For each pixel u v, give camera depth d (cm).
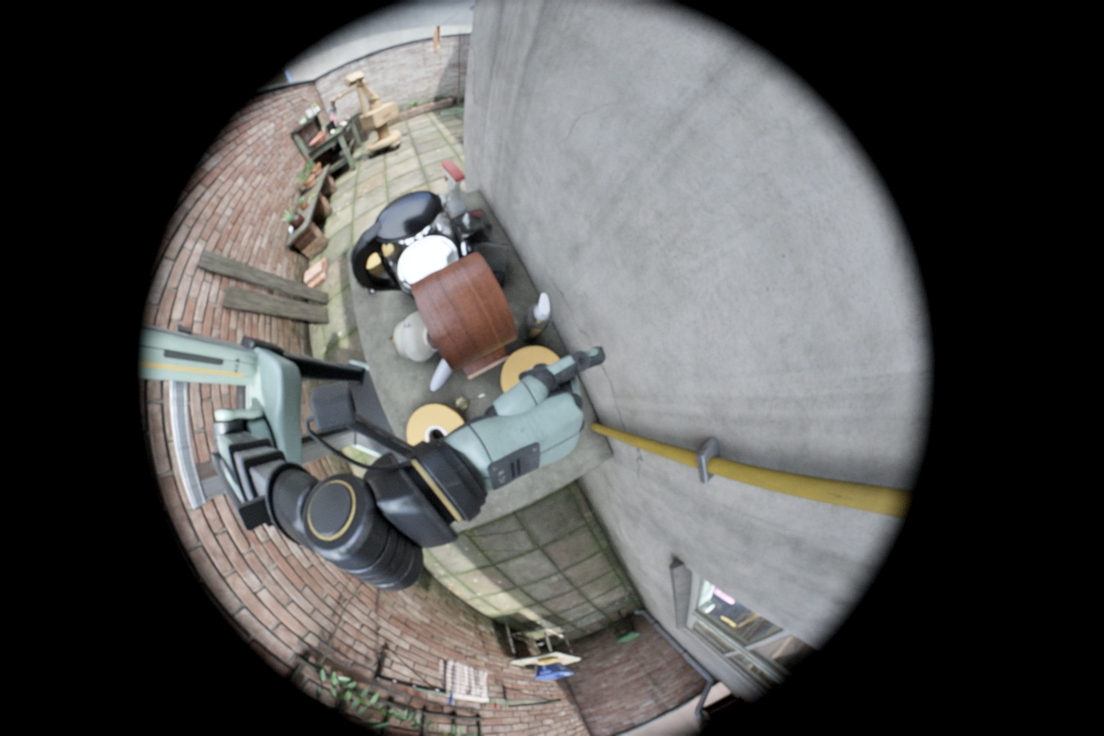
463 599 113.3
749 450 14.6
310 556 27.9
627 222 19.1
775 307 8.5
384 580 6.1
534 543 131.0
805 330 6.1
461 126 143.4
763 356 11.3
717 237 10.9
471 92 16.4
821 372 5.0
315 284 105.7
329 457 91.8
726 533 18.2
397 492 9.2
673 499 33.1
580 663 69.6
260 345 21.4
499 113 19.4
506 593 121.8
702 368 19.3
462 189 138.4
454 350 26.4
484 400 49.4
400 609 51.3
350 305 117.7
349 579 40.5
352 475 9.3
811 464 5.5
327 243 109.5
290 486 6.3
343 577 37.6
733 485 17.4
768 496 11.1
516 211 40.9
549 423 15.3
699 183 8.8
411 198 24.3
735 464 15.0
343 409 7.8
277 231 43.7
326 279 111.6
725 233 9.9
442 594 99.3
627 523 68.9
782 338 8.7
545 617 123.7
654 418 31.8
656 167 11.1
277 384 21.4
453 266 25.9
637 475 45.6
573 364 17.9
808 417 6.7
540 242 39.5
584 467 52.6
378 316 45.5
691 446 24.8
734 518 16.8
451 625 70.0
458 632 65.9
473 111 23.4
